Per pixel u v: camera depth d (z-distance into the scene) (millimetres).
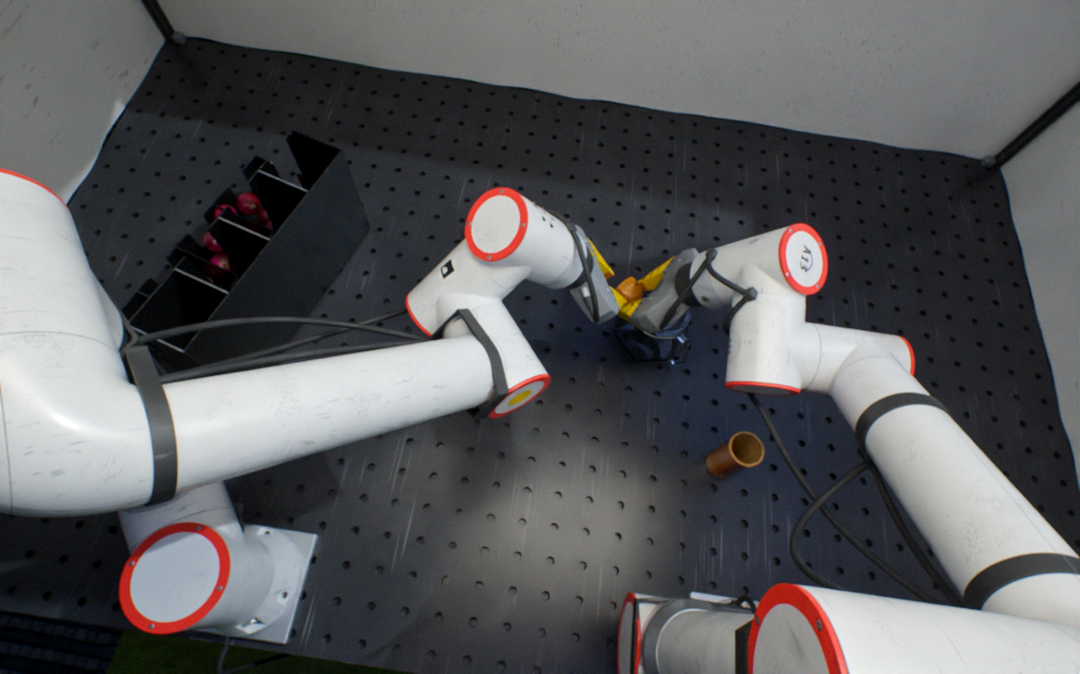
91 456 329
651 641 616
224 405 389
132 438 345
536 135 1230
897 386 543
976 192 1242
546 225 607
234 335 841
